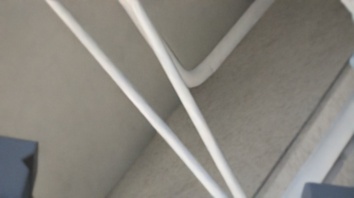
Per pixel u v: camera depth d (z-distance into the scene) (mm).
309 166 781
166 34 1485
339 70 1035
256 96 1196
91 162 1391
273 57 1269
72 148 1378
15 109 1342
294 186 773
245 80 1289
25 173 127
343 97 1006
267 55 1298
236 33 1276
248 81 1274
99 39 1424
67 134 1377
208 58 1260
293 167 961
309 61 1138
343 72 1027
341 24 1151
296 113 1037
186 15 1508
